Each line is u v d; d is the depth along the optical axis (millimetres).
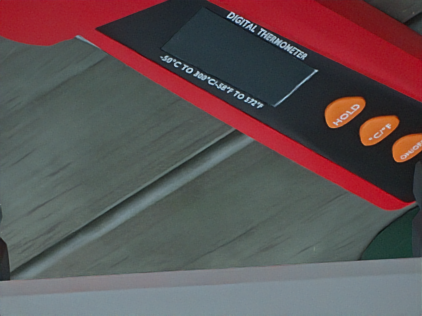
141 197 321
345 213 342
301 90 267
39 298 108
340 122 278
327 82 266
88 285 111
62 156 297
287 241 349
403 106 279
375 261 112
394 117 281
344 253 361
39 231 322
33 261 339
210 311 104
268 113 272
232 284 108
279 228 343
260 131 277
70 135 291
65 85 276
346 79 267
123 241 334
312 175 324
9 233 321
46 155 296
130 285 110
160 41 246
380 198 309
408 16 277
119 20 239
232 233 340
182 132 298
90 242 331
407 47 267
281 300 105
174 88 258
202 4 239
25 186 305
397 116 282
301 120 276
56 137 291
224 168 314
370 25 260
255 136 278
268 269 112
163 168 309
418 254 160
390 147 291
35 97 277
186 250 343
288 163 317
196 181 316
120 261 342
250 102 267
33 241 326
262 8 242
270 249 351
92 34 240
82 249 333
